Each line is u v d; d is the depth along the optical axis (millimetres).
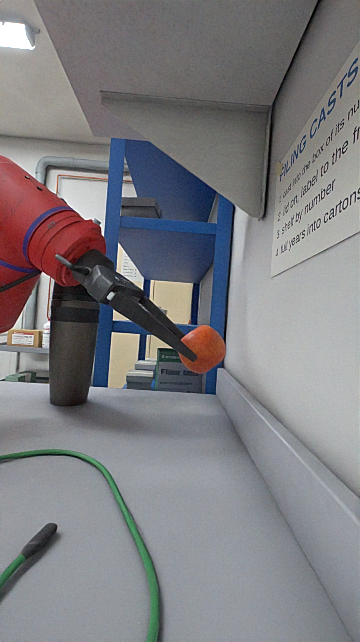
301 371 259
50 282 2563
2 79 1980
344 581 150
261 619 149
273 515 231
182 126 408
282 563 185
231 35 310
